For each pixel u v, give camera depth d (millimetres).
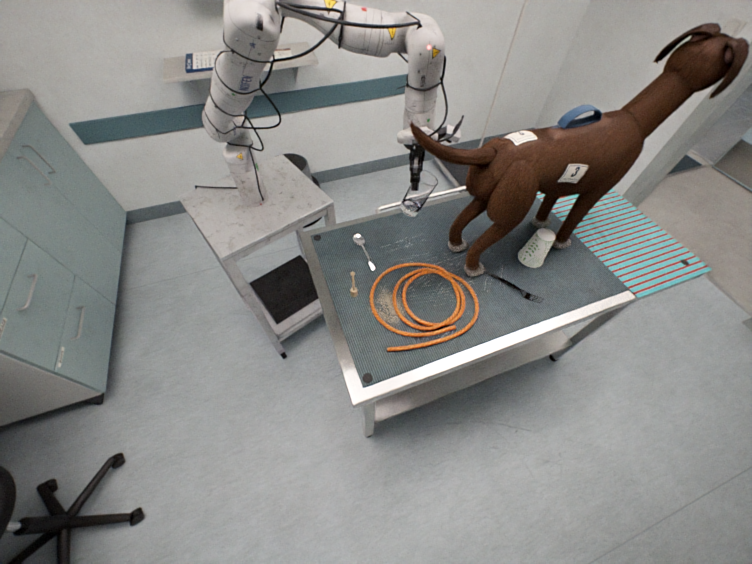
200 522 1276
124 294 1898
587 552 1243
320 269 973
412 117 698
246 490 1341
